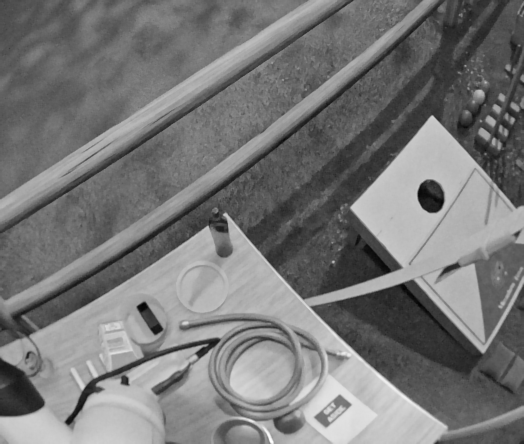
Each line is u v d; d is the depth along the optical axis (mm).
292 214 1701
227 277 775
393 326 1240
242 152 1510
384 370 1104
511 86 1543
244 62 1253
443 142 1590
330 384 570
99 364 606
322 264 1507
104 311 707
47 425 174
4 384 173
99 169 1024
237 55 1257
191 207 1396
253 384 589
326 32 2577
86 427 176
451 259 477
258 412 539
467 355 1034
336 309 1332
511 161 1691
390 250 1296
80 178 994
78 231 1639
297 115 1618
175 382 329
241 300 733
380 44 1880
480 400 823
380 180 1481
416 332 1196
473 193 1425
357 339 1233
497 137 1799
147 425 218
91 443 153
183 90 1166
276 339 643
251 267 789
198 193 1402
